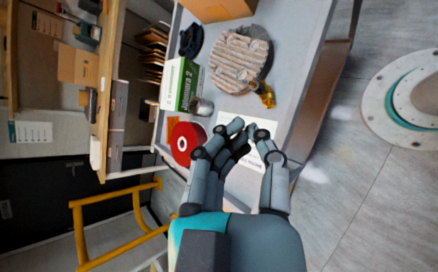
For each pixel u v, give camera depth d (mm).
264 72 252
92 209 1813
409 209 641
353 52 771
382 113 673
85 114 1320
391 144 684
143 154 2123
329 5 179
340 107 819
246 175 295
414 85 545
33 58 1067
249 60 251
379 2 687
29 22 984
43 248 1467
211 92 355
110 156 1140
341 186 821
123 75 1605
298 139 795
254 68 245
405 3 625
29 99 1125
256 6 270
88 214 1793
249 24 284
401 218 658
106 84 954
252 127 134
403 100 568
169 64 354
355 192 779
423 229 607
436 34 568
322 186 883
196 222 72
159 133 515
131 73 1659
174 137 396
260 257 56
